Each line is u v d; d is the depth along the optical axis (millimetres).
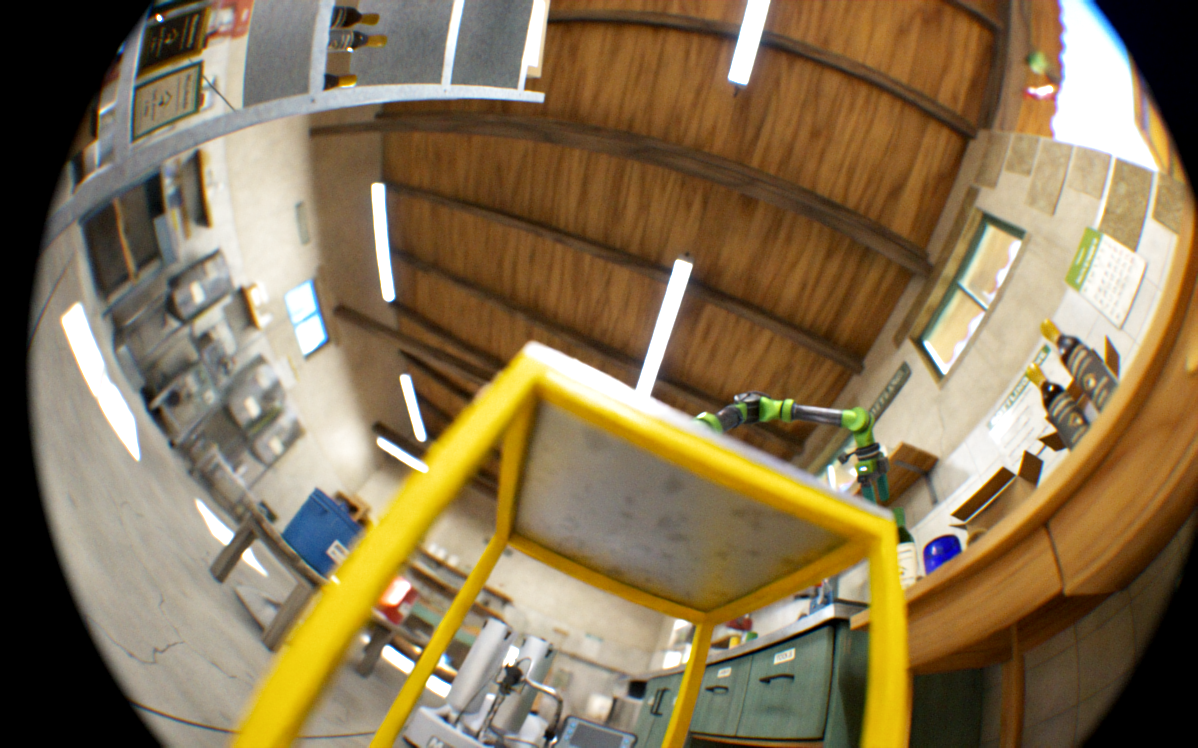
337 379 4099
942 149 1361
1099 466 165
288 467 3418
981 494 632
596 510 574
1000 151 916
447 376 5049
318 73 344
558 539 694
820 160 1817
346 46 405
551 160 2634
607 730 899
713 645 2213
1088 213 418
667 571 638
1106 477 145
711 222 2372
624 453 467
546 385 395
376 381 4951
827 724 431
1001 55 661
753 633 995
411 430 6283
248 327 2466
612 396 411
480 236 3383
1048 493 234
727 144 2034
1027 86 711
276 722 73
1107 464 149
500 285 3598
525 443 493
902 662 231
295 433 2962
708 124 2011
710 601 678
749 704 712
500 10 753
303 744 262
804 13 1302
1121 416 129
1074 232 515
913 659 367
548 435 496
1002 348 946
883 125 1494
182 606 280
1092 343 451
